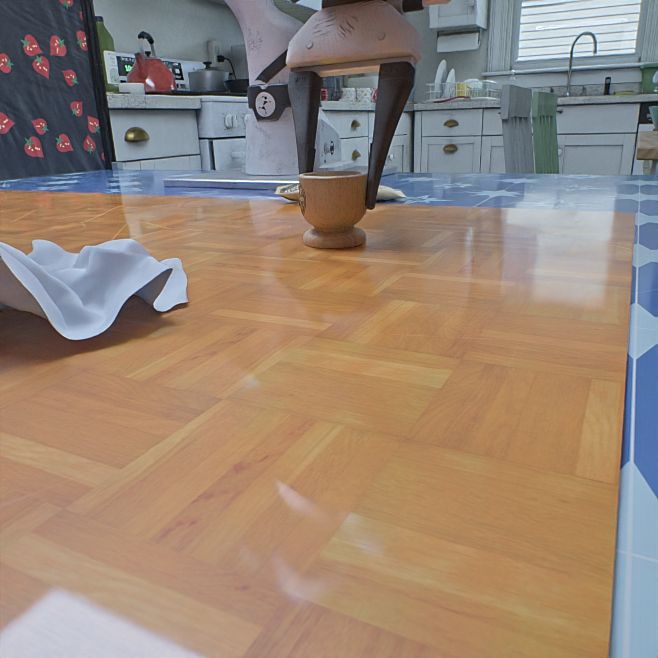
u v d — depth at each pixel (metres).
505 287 0.329
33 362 0.243
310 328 0.273
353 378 0.219
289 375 0.223
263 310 0.301
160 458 0.170
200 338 0.264
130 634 0.111
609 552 0.128
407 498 0.148
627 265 0.368
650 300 0.306
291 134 0.940
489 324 0.271
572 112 3.491
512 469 0.159
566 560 0.126
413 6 0.427
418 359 0.234
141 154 1.811
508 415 0.188
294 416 0.192
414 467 0.162
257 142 0.960
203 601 0.118
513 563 0.126
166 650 0.107
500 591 0.118
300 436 0.179
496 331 0.262
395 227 0.522
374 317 0.285
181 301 0.310
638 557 0.130
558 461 0.162
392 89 0.428
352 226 0.454
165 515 0.145
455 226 0.518
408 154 3.972
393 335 0.261
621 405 0.192
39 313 0.270
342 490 0.152
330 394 0.206
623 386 0.206
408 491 0.151
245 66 2.977
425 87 4.399
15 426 0.191
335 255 0.420
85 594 0.121
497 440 0.174
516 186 0.817
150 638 0.110
